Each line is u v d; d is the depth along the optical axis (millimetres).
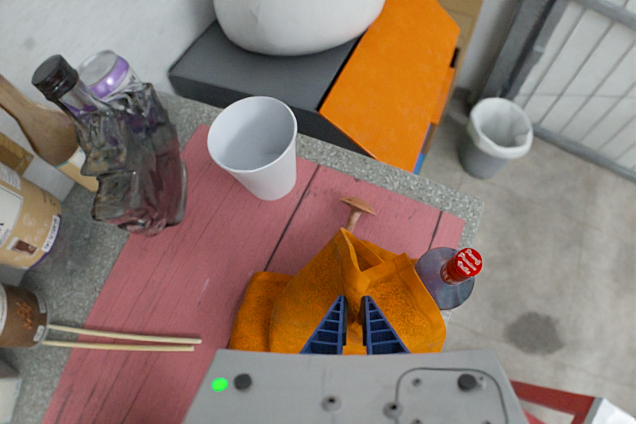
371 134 430
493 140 1332
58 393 271
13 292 266
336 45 416
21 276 329
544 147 1364
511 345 1066
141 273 319
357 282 171
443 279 175
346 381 95
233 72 433
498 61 1084
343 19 372
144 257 326
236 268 316
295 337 247
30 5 230
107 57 299
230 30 400
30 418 260
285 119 294
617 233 1180
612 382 955
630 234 1172
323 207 334
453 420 77
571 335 1050
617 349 1001
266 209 338
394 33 473
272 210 337
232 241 327
